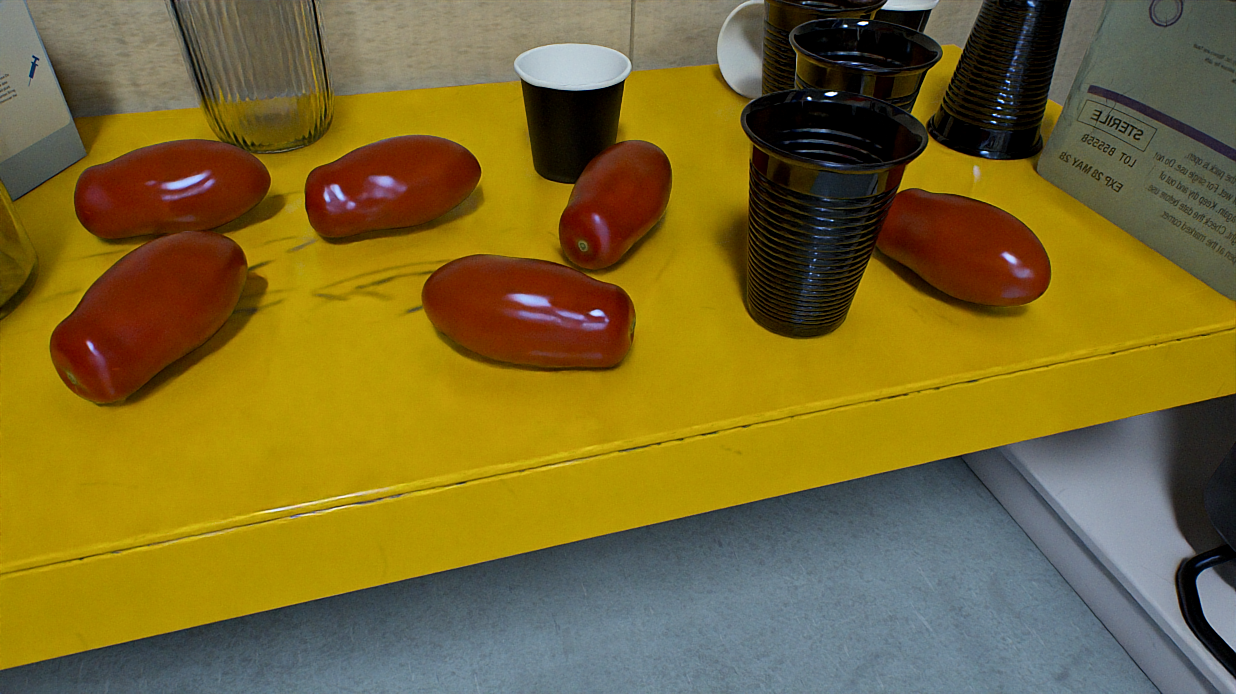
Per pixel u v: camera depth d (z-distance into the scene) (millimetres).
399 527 300
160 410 313
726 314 371
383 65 552
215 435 304
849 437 346
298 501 281
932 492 674
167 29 502
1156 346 372
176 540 274
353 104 535
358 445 302
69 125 454
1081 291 393
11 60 414
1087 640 573
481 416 316
